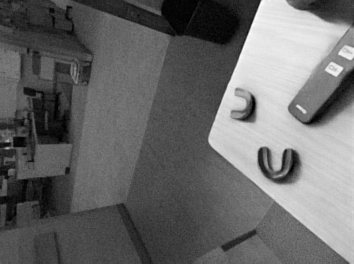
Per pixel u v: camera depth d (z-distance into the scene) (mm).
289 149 382
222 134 511
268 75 420
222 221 1478
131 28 2680
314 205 353
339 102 327
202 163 1643
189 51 1782
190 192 1750
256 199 1274
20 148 5282
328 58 321
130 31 2703
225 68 1474
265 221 742
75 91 5108
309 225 358
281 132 398
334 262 580
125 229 2469
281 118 398
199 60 1683
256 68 441
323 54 345
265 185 422
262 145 428
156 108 2185
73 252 2062
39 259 1876
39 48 3491
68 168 5488
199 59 1684
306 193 362
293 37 383
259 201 1258
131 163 2633
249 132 452
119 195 2917
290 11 387
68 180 5624
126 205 2733
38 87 7178
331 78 318
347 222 317
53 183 7709
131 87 2660
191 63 1760
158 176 2139
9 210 8144
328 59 321
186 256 1779
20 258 1879
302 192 368
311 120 341
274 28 411
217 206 1516
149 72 2308
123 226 2497
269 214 731
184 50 1834
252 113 447
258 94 436
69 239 2164
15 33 3532
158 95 2158
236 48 1402
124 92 2828
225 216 1458
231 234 1416
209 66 1596
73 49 3847
